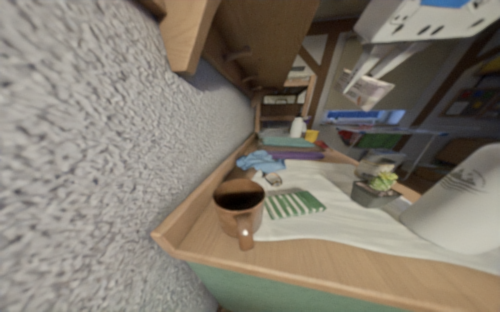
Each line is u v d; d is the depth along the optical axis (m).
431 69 1.356
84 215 0.096
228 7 0.193
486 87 1.360
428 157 1.876
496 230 0.129
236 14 0.206
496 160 0.122
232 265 0.145
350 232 0.185
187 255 0.155
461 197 0.142
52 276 0.083
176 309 0.226
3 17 0.061
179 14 0.129
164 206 0.174
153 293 0.170
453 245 0.154
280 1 0.182
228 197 0.216
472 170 0.136
